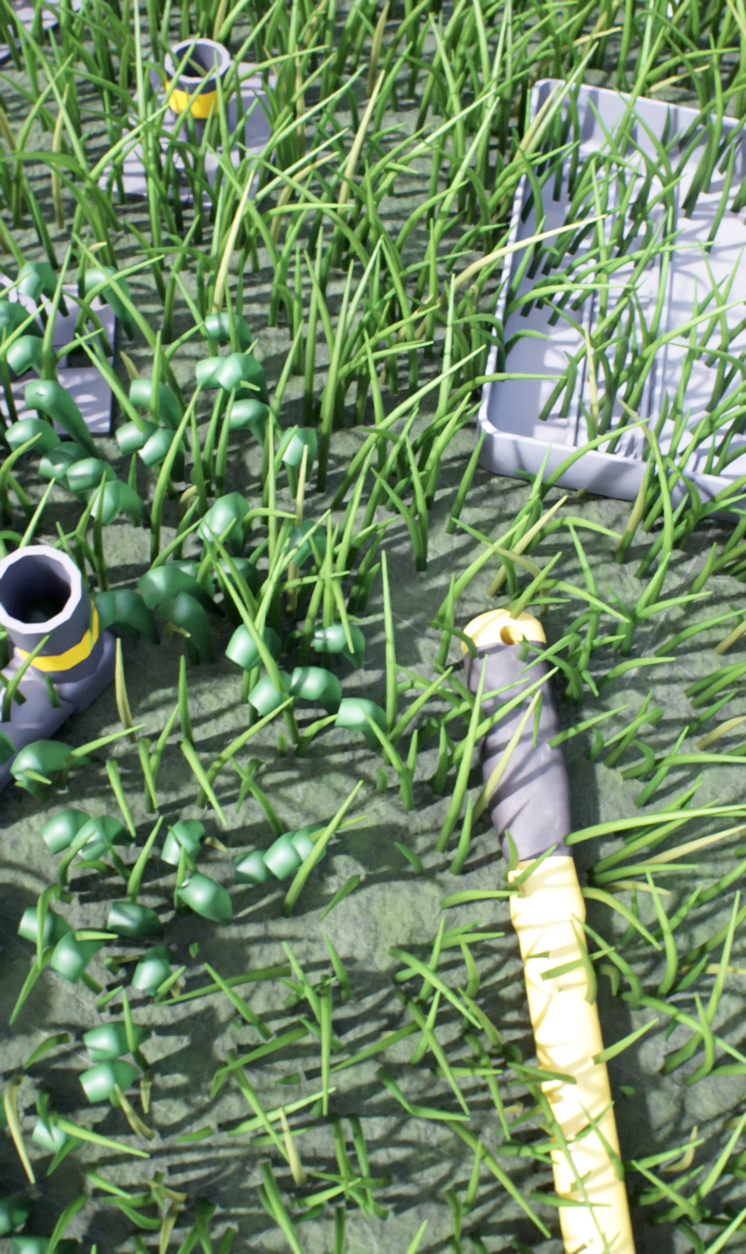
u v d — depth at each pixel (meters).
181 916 0.439
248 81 0.587
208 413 0.518
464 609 0.492
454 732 0.472
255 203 0.484
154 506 0.450
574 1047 0.401
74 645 0.406
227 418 0.464
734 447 0.525
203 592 0.454
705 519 0.515
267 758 0.464
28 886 0.439
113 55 0.596
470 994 0.422
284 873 0.405
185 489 0.504
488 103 0.519
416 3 0.575
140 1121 0.382
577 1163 0.385
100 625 0.430
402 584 0.494
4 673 0.441
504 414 0.523
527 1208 0.334
